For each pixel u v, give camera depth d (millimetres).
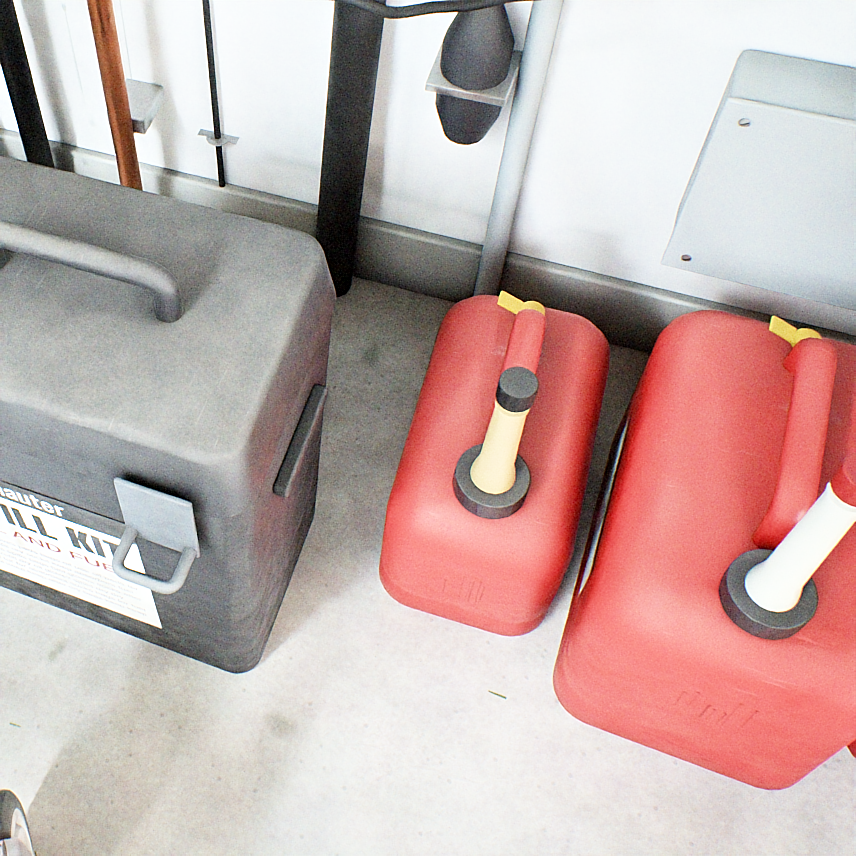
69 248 738
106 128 1225
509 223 1066
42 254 745
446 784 940
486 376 954
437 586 957
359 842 921
